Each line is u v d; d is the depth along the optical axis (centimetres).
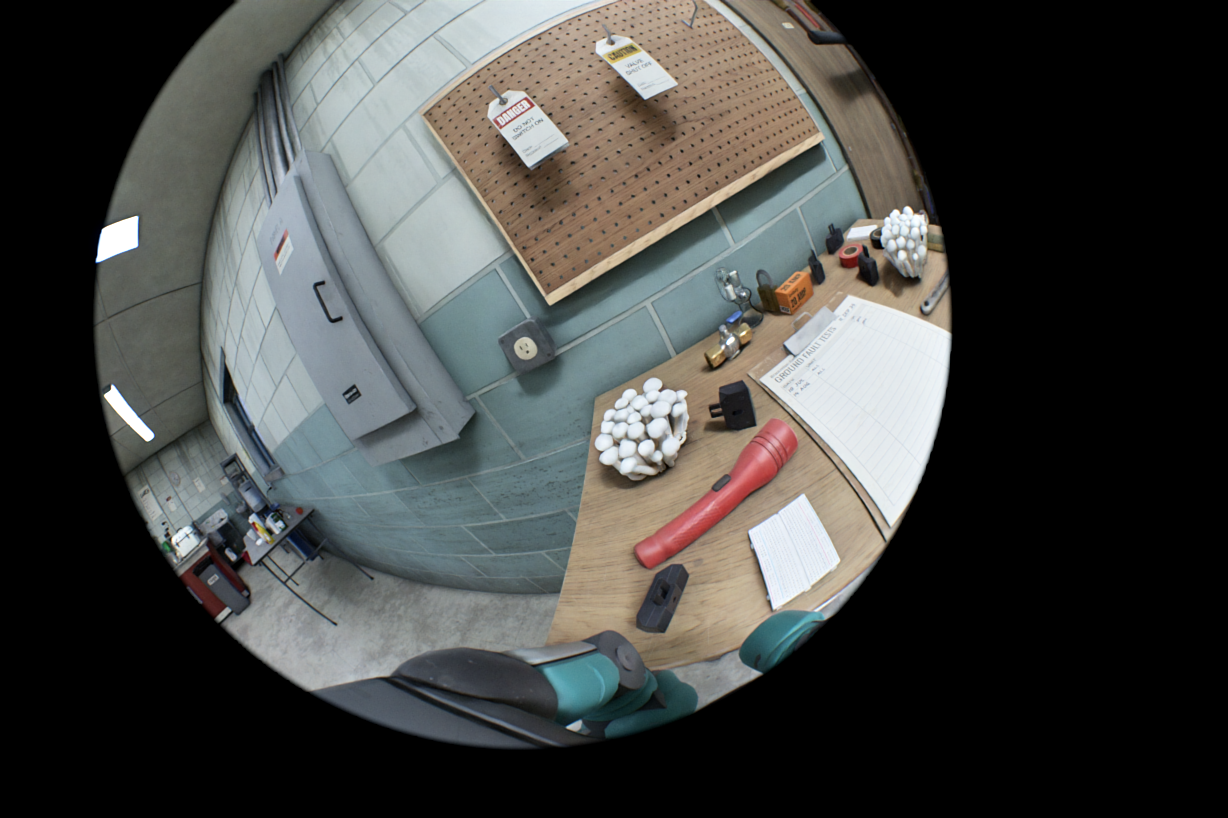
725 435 24.5
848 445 9.7
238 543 201.2
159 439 128.1
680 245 44.6
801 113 24.9
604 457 26.5
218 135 56.5
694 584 11.7
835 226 31.0
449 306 59.4
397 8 40.8
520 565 81.2
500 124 40.2
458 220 54.2
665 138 38.0
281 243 54.0
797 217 34.9
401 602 102.6
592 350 53.8
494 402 62.5
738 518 14.6
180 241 76.5
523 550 77.3
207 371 170.2
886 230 11.0
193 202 70.4
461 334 60.4
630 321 50.5
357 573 142.8
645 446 24.4
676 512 20.2
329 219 50.6
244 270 86.4
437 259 57.5
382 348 54.0
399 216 57.5
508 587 90.8
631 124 38.9
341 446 88.7
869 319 14.6
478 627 75.0
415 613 91.3
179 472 160.3
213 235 98.6
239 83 42.7
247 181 74.5
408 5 40.1
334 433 87.7
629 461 25.0
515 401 61.0
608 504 27.0
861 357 13.6
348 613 90.8
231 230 86.2
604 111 39.5
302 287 54.4
